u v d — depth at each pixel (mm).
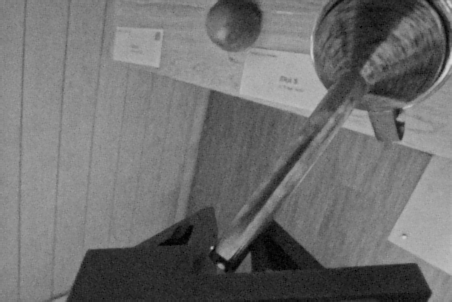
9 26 953
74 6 1081
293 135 1490
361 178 1307
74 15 1092
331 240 1415
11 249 1199
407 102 202
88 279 77
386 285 67
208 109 1817
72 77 1162
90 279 77
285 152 129
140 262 79
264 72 652
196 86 1699
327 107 148
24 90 1049
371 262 1310
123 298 72
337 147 1361
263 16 645
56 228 1325
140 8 896
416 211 1176
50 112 1142
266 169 1603
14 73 1008
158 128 1591
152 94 1486
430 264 1170
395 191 1228
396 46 170
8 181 1107
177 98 1622
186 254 80
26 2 967
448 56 187
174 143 1720
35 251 1282
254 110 1617
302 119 1454
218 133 1785
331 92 159
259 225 105
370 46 172
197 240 98
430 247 1155
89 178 1370
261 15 647
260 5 628
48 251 1330
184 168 1853
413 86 186
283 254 108
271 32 636
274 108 1542
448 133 462
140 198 1659
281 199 113
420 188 1161
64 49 1105
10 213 1150
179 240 107
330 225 1412
